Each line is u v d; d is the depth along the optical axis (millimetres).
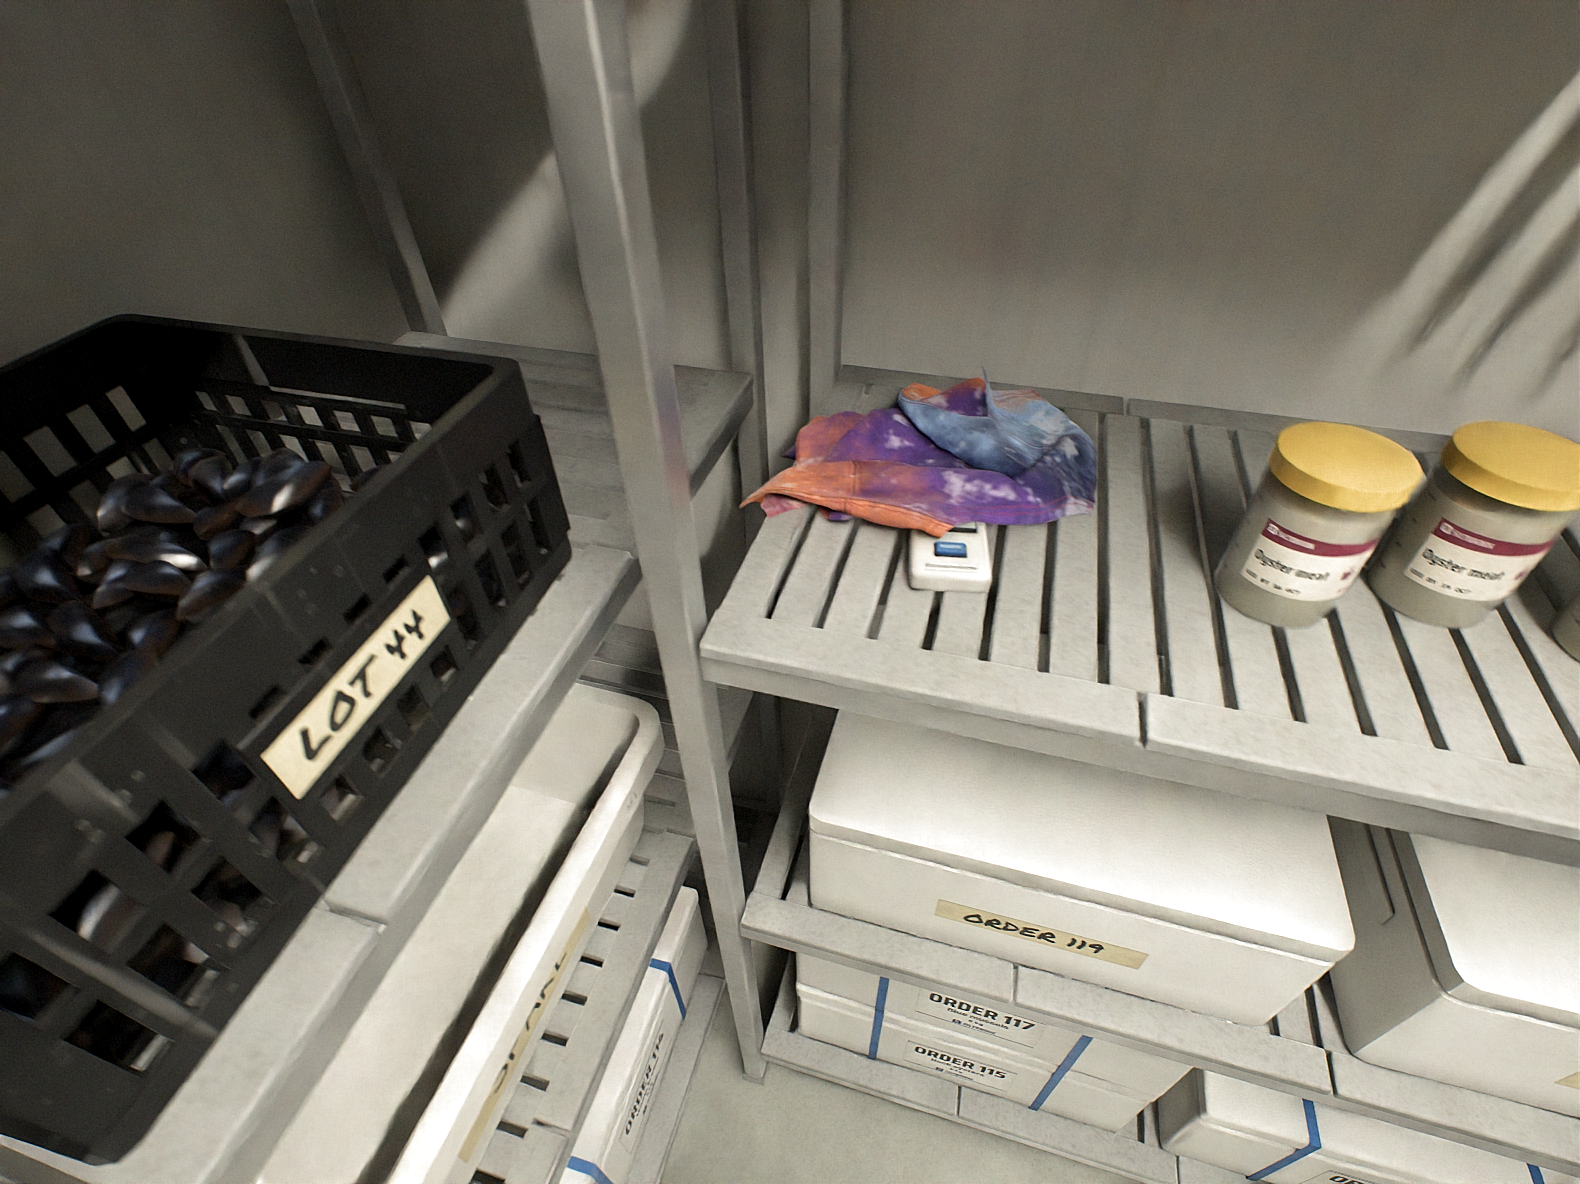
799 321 876
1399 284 691
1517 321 685
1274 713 493
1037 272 770
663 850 927
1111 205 713
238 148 736
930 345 852
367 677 409
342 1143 712
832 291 775
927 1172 1194
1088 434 740
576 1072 756
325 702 384
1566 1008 604
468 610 537
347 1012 397
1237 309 742
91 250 635
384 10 777
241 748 342
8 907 263
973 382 741
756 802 1619
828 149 689
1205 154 668
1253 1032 772
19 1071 276
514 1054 707
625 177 342
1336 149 640
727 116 680
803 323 877
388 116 850
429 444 428
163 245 688
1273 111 635
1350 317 720
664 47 729
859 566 604
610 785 763
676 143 784
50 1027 284
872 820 730
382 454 591
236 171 738
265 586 343
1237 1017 765
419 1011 795
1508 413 737
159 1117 334
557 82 317
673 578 502
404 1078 750
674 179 809
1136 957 741
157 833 358
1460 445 496
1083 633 547
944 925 809
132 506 550
